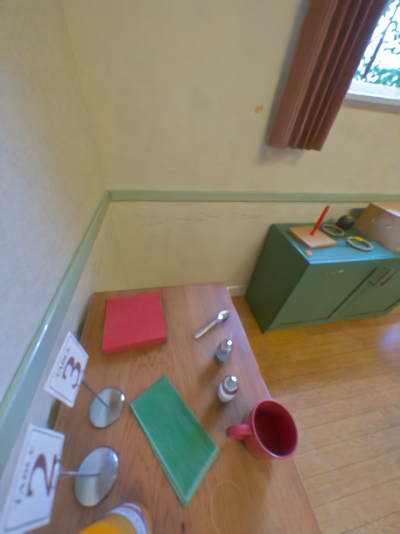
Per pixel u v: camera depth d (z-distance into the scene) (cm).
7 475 29.4
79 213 61.8
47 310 41.3
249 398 44.1
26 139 38.3
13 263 33.1
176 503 31.8
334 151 103.8
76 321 55.3
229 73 75.2
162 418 39.9
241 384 46.2
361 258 103.3
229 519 31.0
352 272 109.9
